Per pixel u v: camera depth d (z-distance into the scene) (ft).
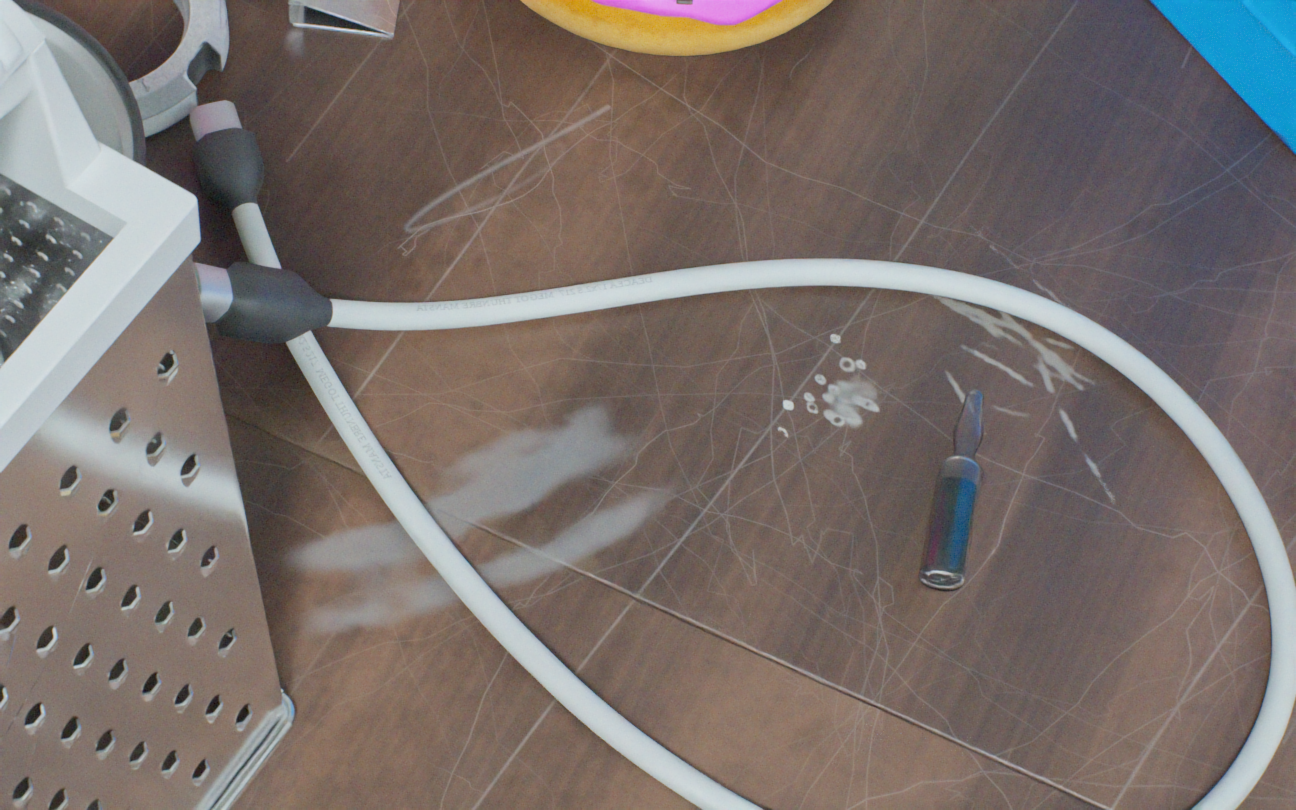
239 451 2.256
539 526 2.242
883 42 2.486
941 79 2.471
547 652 2.167
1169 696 2.207
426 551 2.205
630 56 2.461
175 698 1.940
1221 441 2.291
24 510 1.608
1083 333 2.334
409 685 2.170
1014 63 2.484
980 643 2.218
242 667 2.022
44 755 1.794
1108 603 2.242
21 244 1.756
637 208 2.388
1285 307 2.383
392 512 2.239
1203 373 2.348
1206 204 2.427
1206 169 2.444
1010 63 2.484
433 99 2.427
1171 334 2.363
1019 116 2.458
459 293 2.338
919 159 2.430
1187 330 2.366
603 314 2.337
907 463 2.290
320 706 2.158
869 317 2.352
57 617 1.714
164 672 1.901
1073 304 2.371
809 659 2.202
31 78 1.519
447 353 2.310
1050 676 2.209
